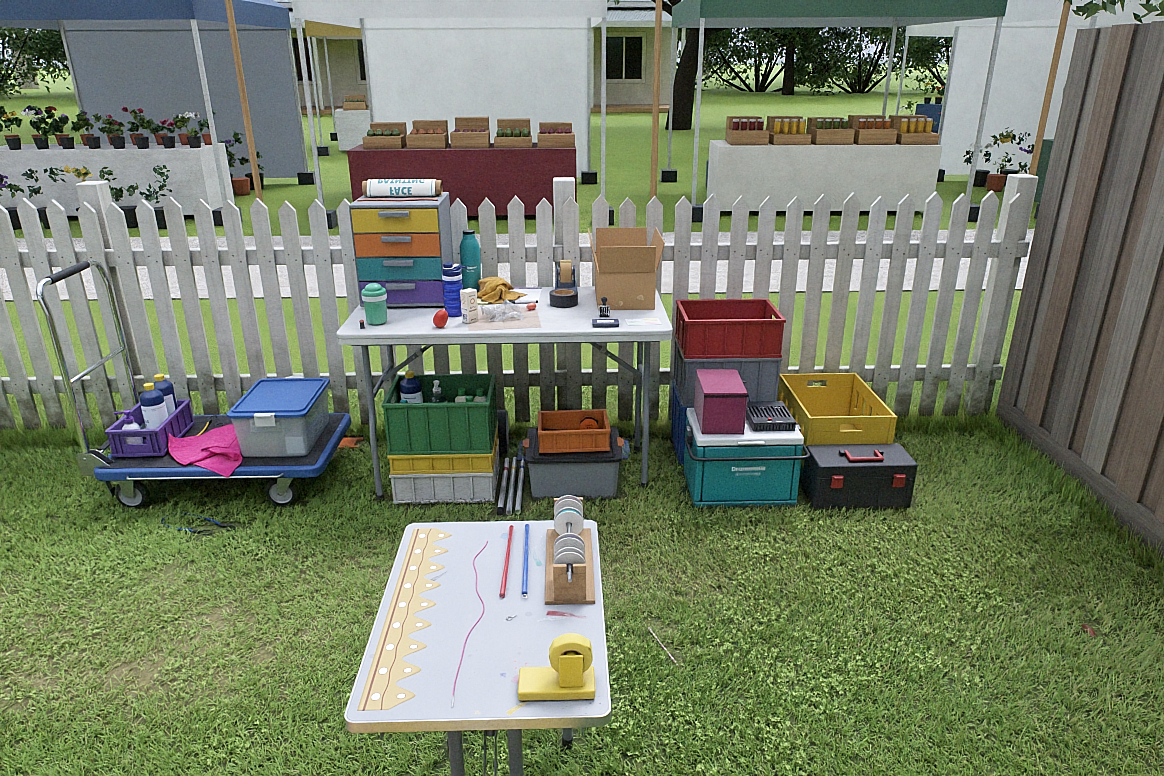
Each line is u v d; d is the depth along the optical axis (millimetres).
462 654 1437
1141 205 2807
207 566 2736
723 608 2498
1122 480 2903
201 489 3207
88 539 2888
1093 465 3062
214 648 2361
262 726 2061
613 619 2449
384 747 2020
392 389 3073
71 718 2108
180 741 2040
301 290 3428
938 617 2447
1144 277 2779
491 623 1519
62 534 2903
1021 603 2509
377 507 3066
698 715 2100
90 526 2979
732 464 2999
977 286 3505
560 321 2924
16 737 2044
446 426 2981
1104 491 3000
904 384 3675
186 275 3389
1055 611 2482
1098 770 1947
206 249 3349
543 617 1534
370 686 1367
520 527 1828
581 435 3066
